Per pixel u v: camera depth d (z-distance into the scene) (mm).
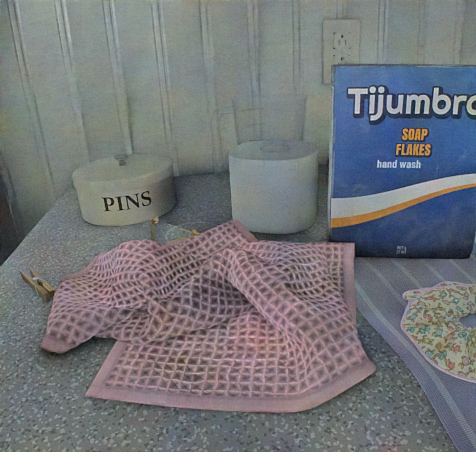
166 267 376
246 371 285
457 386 260
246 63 693
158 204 567
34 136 697
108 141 719
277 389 268
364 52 708
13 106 671
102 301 379
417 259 424
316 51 698
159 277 353
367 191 402
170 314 317
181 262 402
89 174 555
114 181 523
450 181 383
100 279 416
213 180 721
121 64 668
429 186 389
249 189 491
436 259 422
